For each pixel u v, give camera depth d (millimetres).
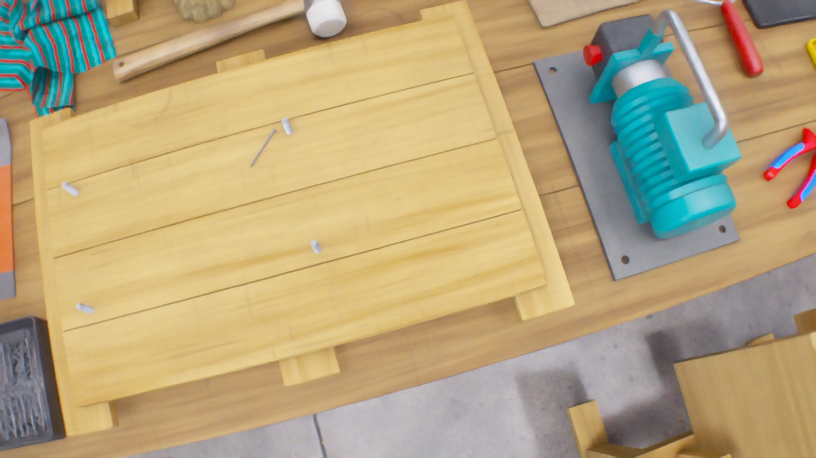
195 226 678
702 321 1341
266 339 644
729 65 824
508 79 815
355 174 694
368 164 696
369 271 663
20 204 772
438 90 721
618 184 766
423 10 772
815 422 616
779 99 810
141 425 695
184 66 824
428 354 719
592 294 737
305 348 641
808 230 757
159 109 717
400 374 713
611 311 731
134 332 645
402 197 686
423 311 652
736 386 789
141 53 803
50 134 711
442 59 732
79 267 665
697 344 1327
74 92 810
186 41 804
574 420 1258
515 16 842
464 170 694
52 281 679
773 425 708
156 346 641
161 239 674
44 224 698
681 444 948
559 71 810
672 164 636
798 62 828
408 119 711
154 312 651
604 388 1304
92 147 705
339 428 1286
